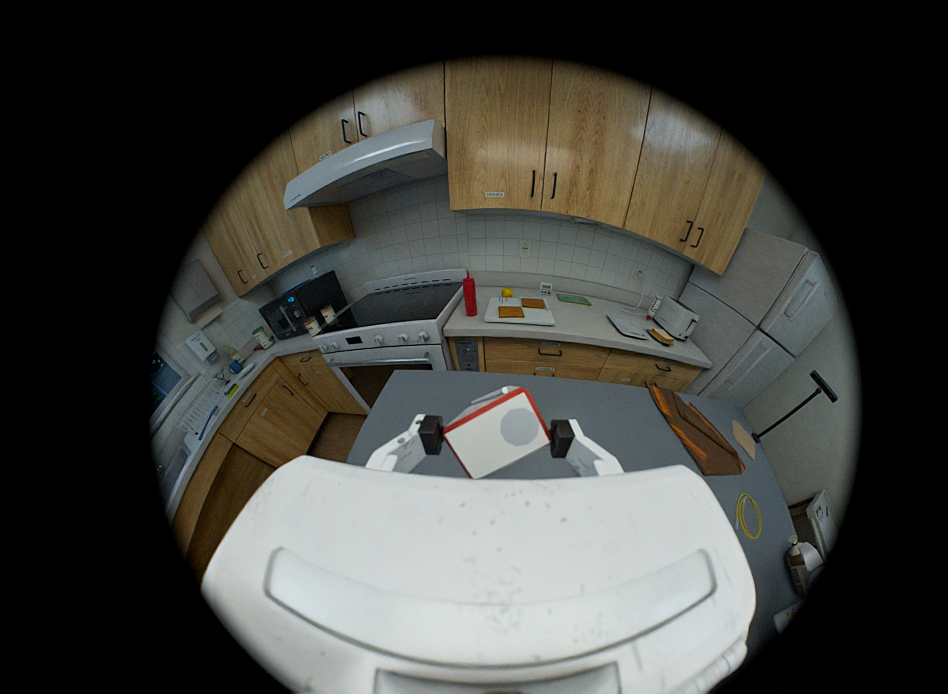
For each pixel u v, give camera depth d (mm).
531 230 782
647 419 557
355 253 787
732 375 620
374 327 637
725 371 646
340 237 596
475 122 217
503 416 98
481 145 296
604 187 392
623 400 608
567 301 936
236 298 480
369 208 582
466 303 715
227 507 381
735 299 498
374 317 691
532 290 1041
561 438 92
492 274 1000
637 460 464
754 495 331
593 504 52
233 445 497
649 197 371
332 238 549
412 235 773
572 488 57
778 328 325
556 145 285
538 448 102
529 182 420
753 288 374
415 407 559
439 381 633
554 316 798
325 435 1266
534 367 897
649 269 847
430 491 53
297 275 772
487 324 718
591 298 1043
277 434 783
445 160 342
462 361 875
